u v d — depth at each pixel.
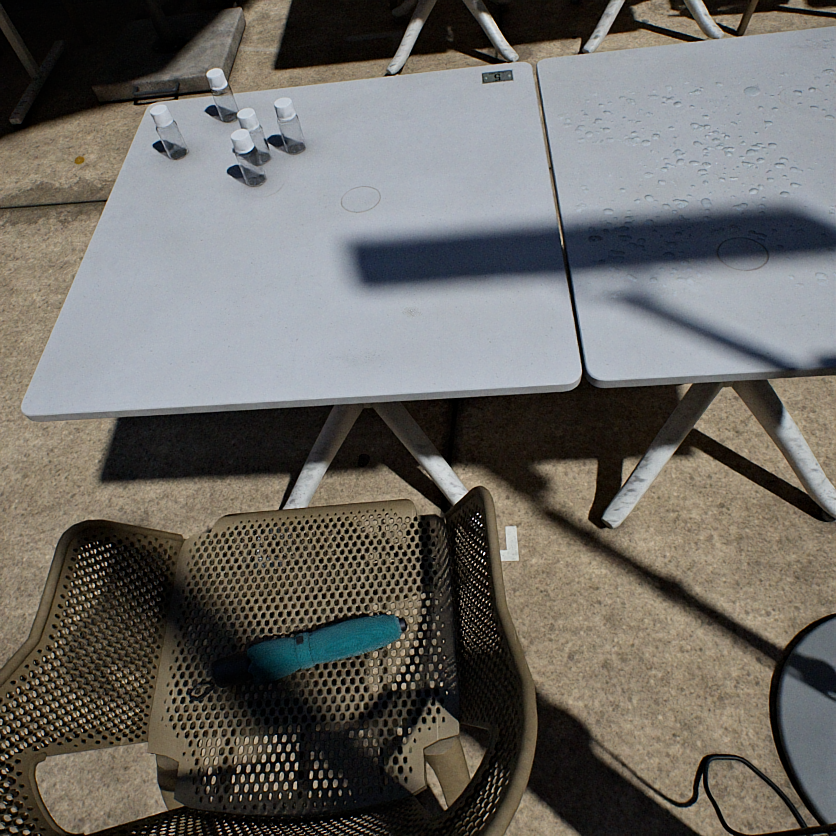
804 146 0.992
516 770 0.559
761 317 0.822
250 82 2.746
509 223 0.975
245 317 0.931
